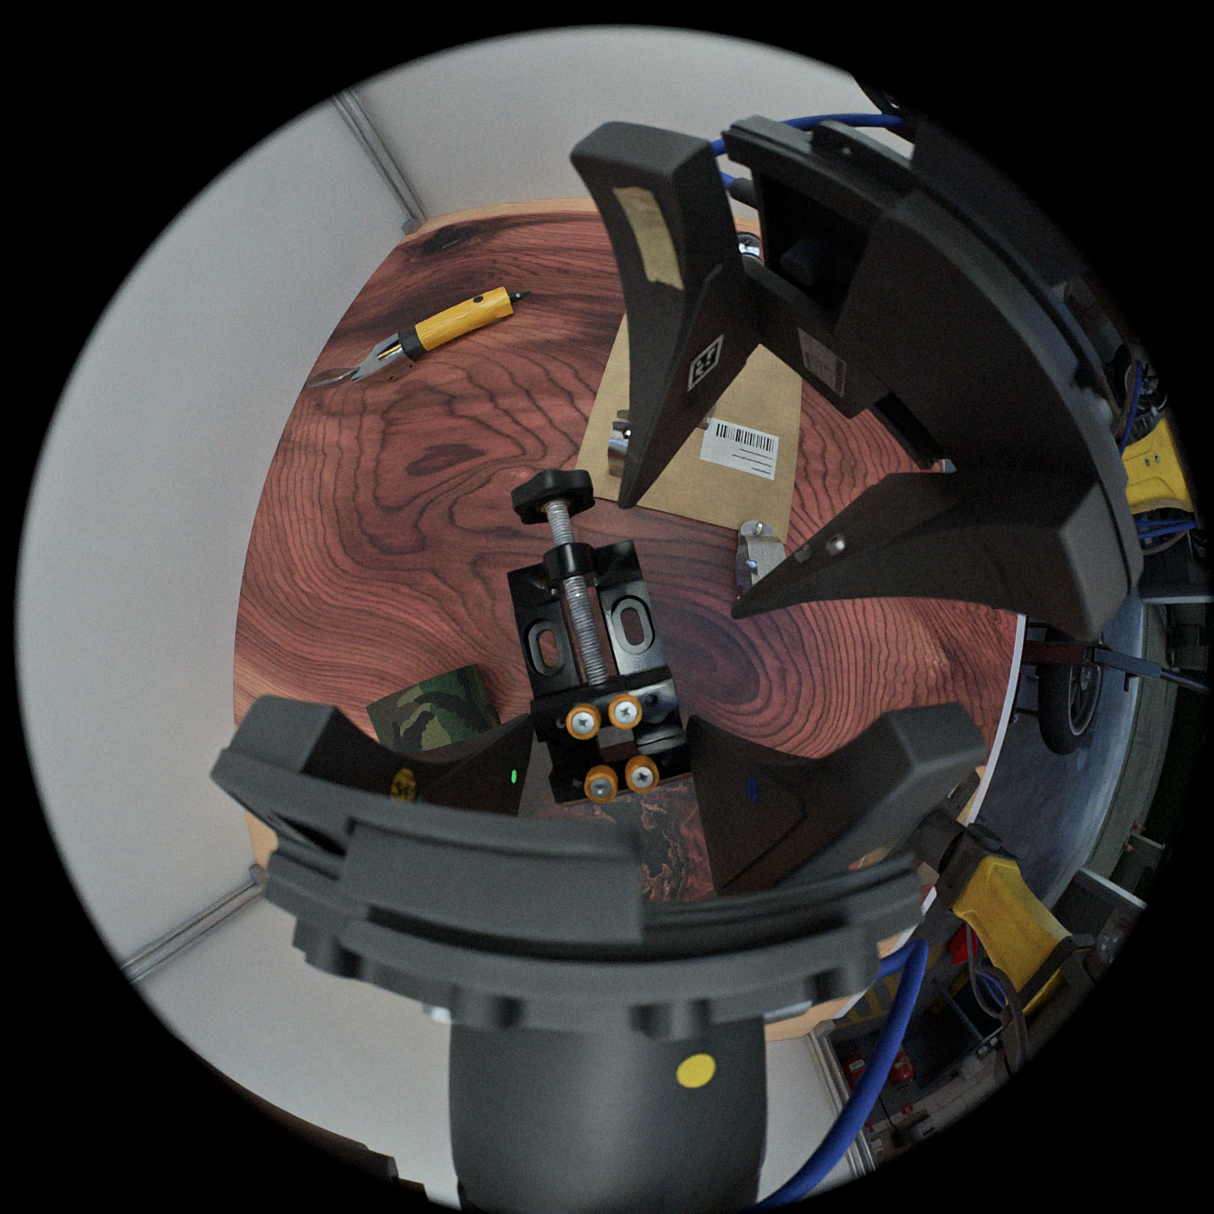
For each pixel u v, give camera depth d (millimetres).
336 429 358
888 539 62
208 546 292
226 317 157
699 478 331
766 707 334
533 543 344
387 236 321
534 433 344
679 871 340
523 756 135
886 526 67
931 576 56
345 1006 248
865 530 77
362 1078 128
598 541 341
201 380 177
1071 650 475
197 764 286
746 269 56
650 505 334
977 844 196
